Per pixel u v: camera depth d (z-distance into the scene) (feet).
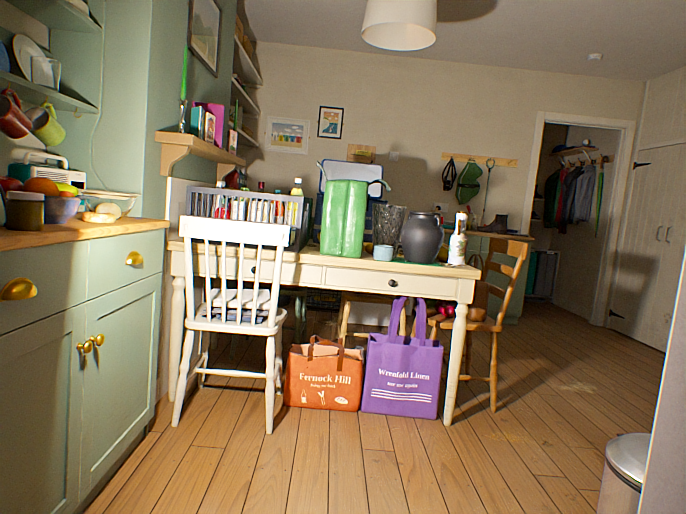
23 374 3.246
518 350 11.532
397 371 7.058
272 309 6.100
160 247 5.579
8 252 2.938
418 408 7.163
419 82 14.507
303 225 7.042
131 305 4.960
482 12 10.773
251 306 6.356
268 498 4.929
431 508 5.030
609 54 12.580
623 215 14.926
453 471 5.798
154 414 6.500
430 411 7.151
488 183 14.879
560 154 18.612
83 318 3.939
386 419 7.048
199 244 6.563
